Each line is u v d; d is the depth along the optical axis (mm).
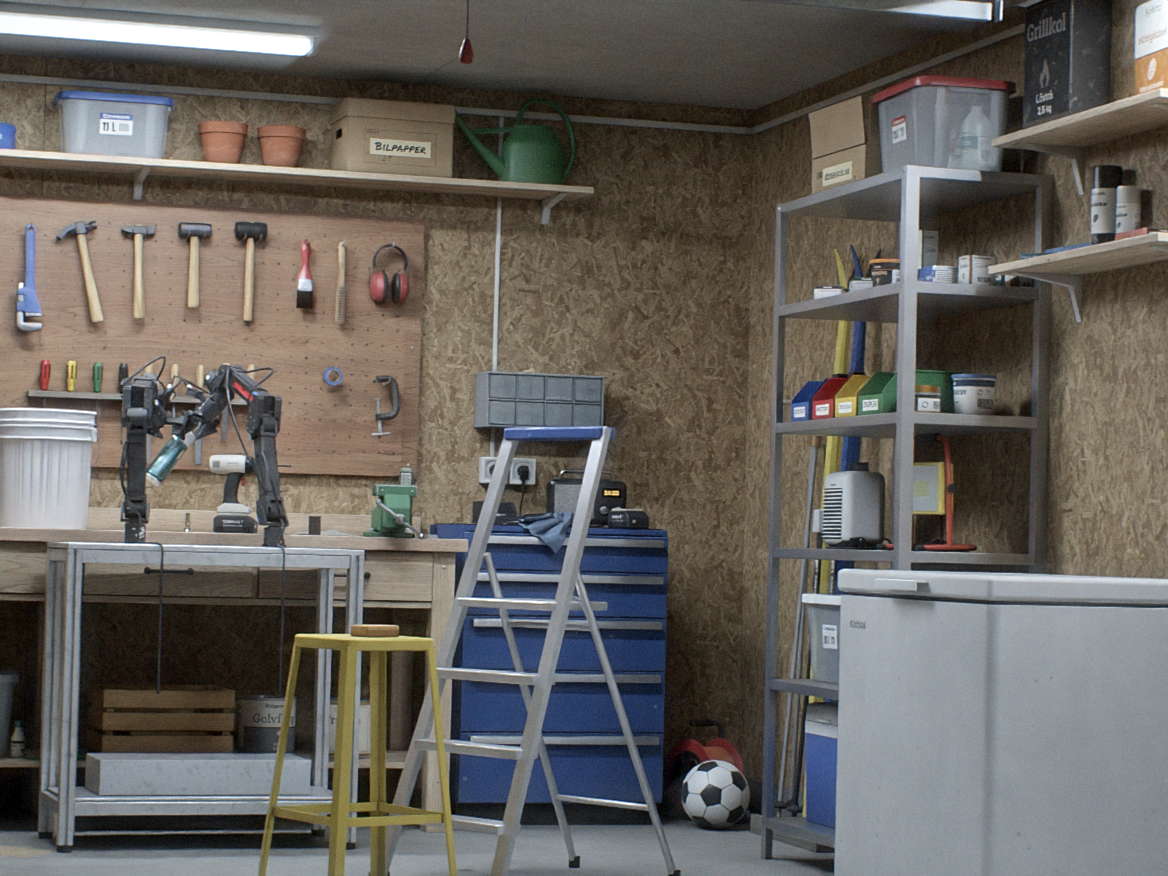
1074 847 6263
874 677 6831
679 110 9498
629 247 9434
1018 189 7448
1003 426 7311
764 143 9471
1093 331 7120
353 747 8038
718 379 9514
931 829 6477
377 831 7214
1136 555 6860
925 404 7329
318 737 8361
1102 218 6936
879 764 6782
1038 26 7167
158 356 8935
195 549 7899
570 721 8854
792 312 8009
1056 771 6254
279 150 8915
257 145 9074
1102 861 6282
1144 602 6333
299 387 9065
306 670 9077
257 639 9033
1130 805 6306
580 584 7256
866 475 7937
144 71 8974
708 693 9475
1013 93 7448
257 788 8015
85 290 8873
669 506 9451
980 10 6657
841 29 8053
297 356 9066
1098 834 6281
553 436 7410
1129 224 6851
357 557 8061
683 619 9455
